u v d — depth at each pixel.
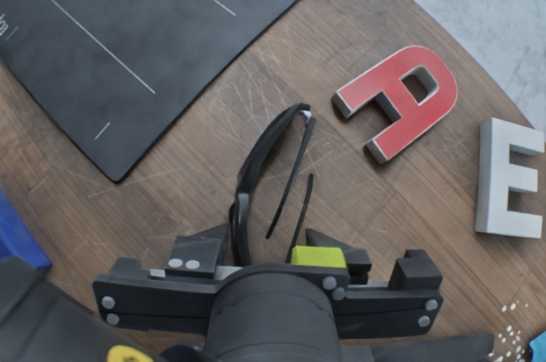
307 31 0.271
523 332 0.258
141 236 0.245
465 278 0.259
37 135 0.247
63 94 0.247
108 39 0.254
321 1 0.275
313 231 0.226
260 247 0.251
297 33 0.270
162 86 0.253
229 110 0.260
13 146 0.244
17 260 0.053
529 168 0.274
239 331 0.105
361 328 0.147
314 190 0.258
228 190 0.253
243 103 0.261
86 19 0.255
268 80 0.264
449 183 0.266
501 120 0.256
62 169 0.246
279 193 0.256
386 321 0.146
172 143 0.254
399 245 0.258
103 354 0.051
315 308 0.120
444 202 0.264
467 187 0.267
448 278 0.258
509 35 1.308
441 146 0.269
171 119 0.251
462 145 0.271
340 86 0.268
